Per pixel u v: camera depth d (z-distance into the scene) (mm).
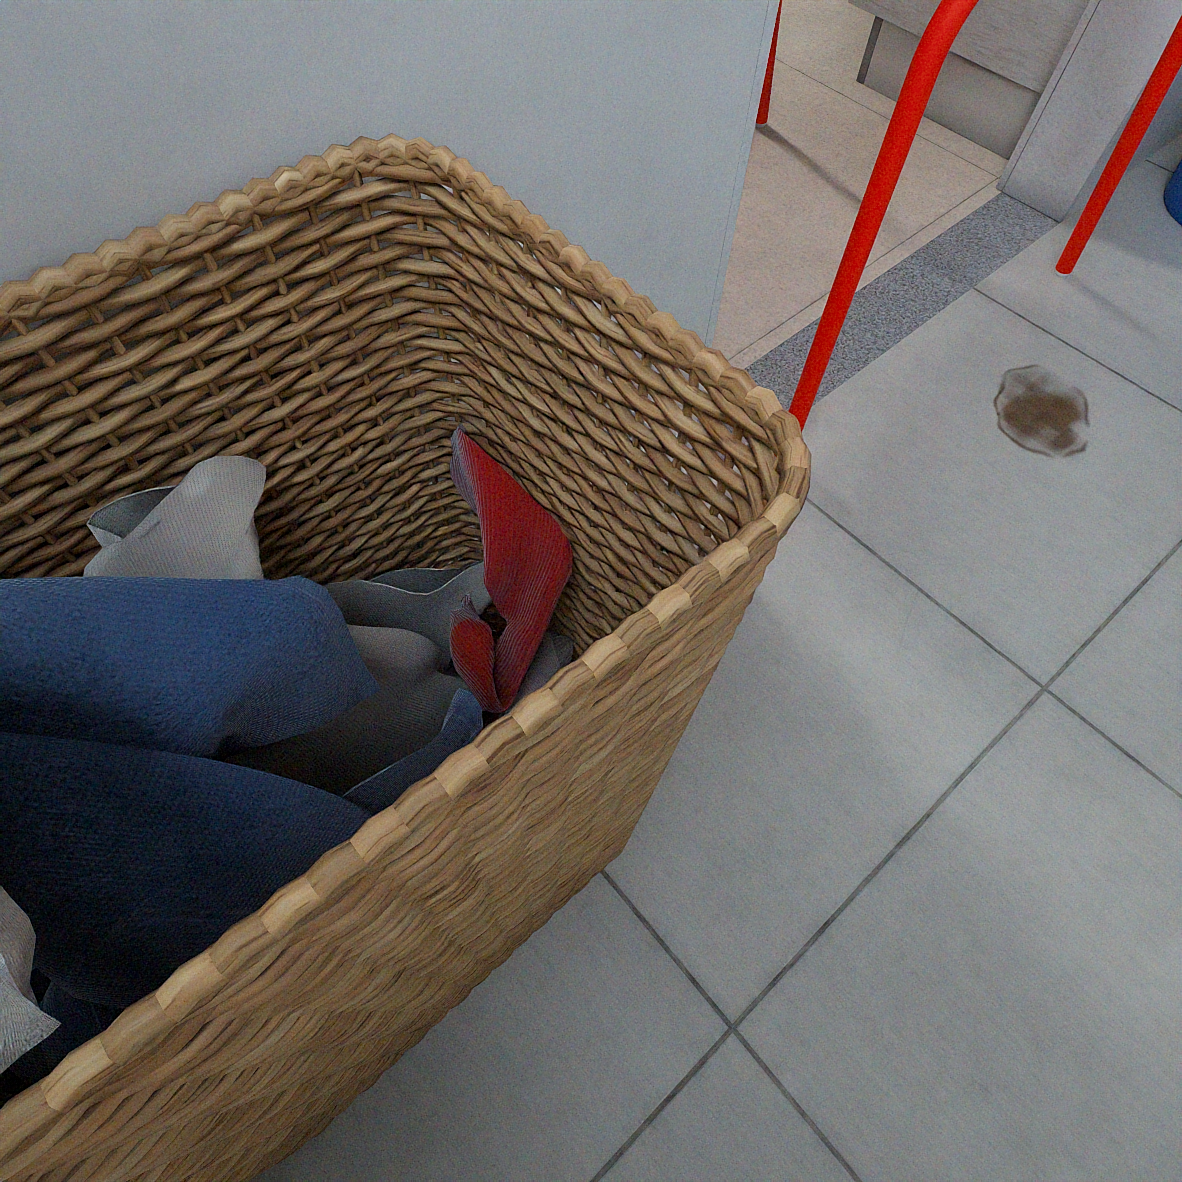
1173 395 957
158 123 280
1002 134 1187
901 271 1071
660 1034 610
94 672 274
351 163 318
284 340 352
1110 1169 571
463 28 331
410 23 315
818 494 877
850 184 1171
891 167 616
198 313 317
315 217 326
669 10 398
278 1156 491
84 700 275
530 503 434
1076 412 941
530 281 318
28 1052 332
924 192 1161
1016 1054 606
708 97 460
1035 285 1058
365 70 316
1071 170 1076
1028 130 1088
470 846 253
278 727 336
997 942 645
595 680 203
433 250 357
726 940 644
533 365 356
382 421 429
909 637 787
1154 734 737
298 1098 374
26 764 259
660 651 238
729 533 299
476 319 375
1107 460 905
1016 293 1050
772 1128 580
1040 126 1074
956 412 941
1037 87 1109
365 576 506
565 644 530
